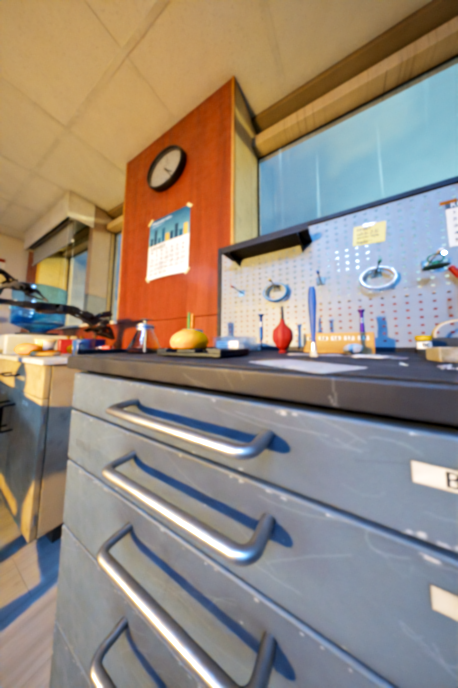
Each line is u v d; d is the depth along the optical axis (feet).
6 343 3.428
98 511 0.866
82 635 0.849
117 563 0.612
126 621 0.712
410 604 0.349
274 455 0.493
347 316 1.770
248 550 0.402
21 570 1.830
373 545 0.381
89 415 0.996
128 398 0.824
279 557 0.467
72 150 4.119
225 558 0.398
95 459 0.914
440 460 0.345
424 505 0.350
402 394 0.373
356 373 0.431
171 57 2.781
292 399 0.476
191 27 2.517
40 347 3.105
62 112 3.443
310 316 0.980
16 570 1.830
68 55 2.762
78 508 0.955
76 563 0.922
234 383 0.562
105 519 0.835
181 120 3.530
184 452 0.657
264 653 0.433
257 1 2.326
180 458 0.650
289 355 1.106
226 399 0.582
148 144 3.994
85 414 1.012
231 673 0.502
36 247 6.983
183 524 0.464
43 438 2.033
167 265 3.357
